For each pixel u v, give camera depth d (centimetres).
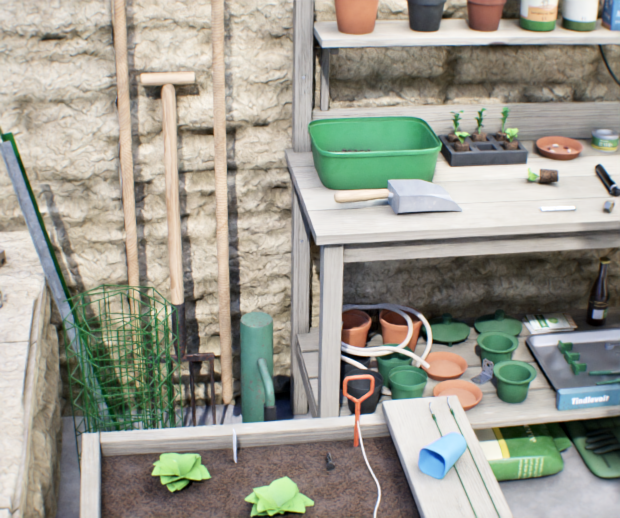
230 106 288.1
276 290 314.9
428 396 285.5
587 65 297.3
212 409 306.1
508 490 293.9
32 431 245.4
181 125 288.7
